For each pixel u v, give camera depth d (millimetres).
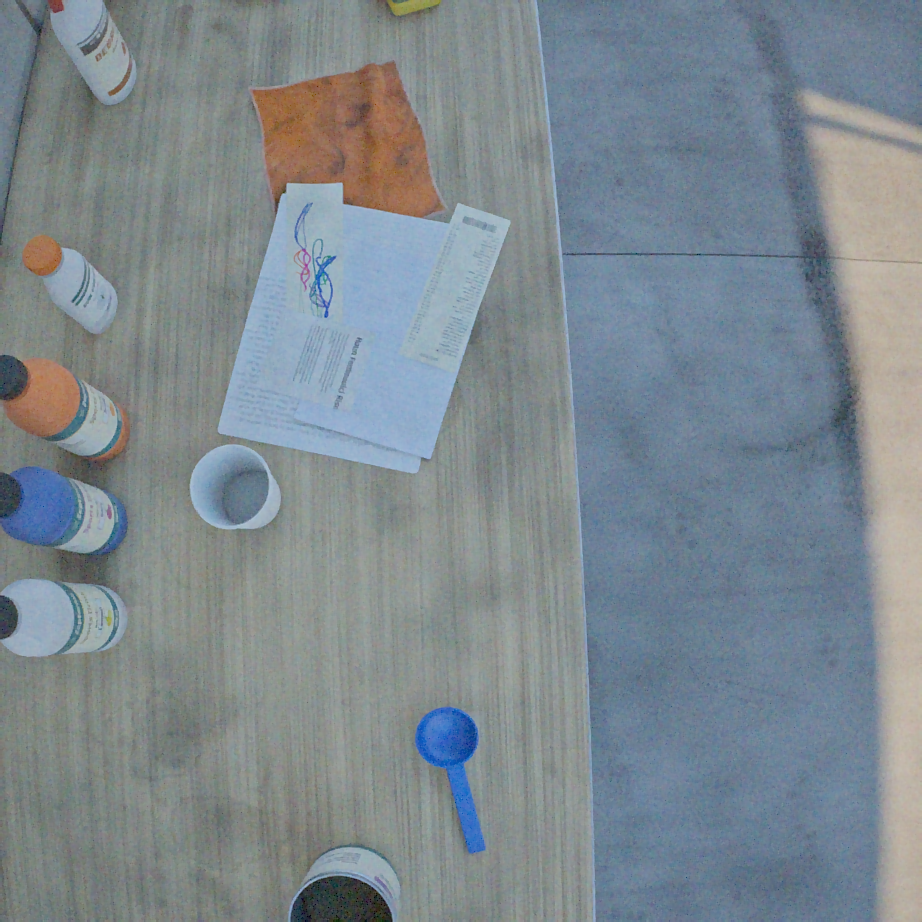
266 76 915
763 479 1715
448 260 874
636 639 1660
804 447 1727
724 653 1656
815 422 1736
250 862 774
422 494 836
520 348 861
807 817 1599
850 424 1736
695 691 1643
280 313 864
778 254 1800
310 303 866
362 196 886
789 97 1873
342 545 827
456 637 813
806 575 1682
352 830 781
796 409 1740
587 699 806
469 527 831
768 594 1676
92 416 744
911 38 1920
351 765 792
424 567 824
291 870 773
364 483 837
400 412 847
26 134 904
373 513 832
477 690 805
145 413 847
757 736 1628
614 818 1600
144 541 825
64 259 729
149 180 892
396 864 776
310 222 880
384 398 849
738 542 1693
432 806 786
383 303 866
